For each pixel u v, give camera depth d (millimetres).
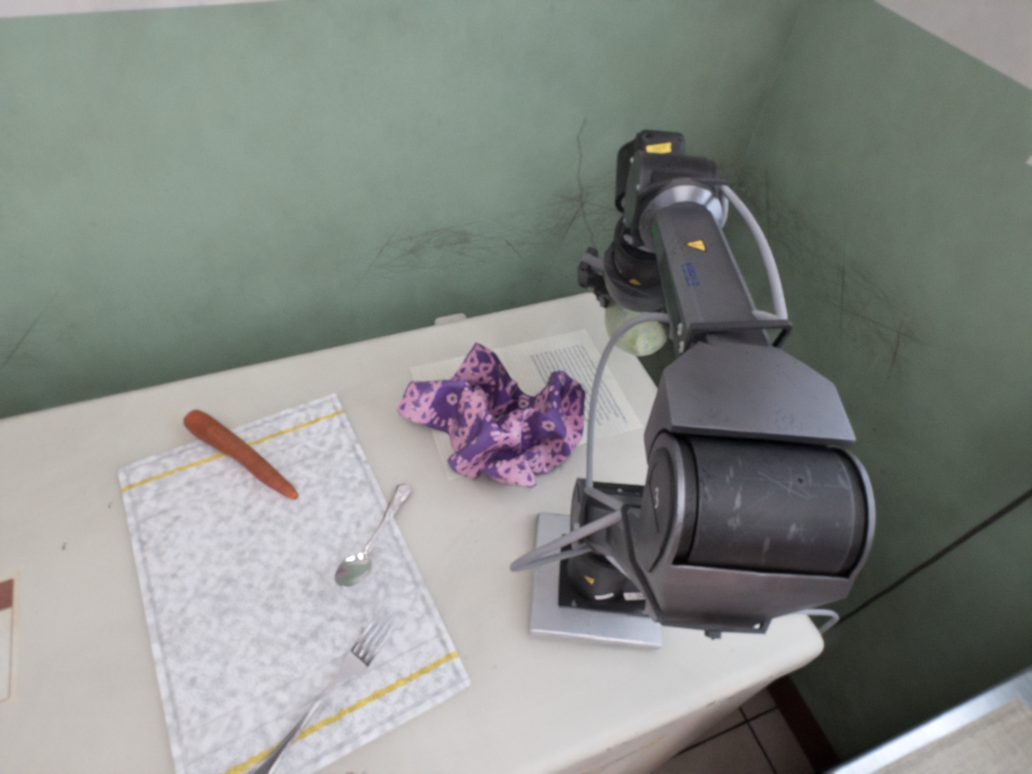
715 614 309
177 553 649
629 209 478
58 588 622
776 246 1081
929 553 936
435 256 1011
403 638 612
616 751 653
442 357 852
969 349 806
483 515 707
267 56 712
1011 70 688
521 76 841
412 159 871
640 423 805
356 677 587
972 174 752
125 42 654
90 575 632
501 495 724
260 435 747
